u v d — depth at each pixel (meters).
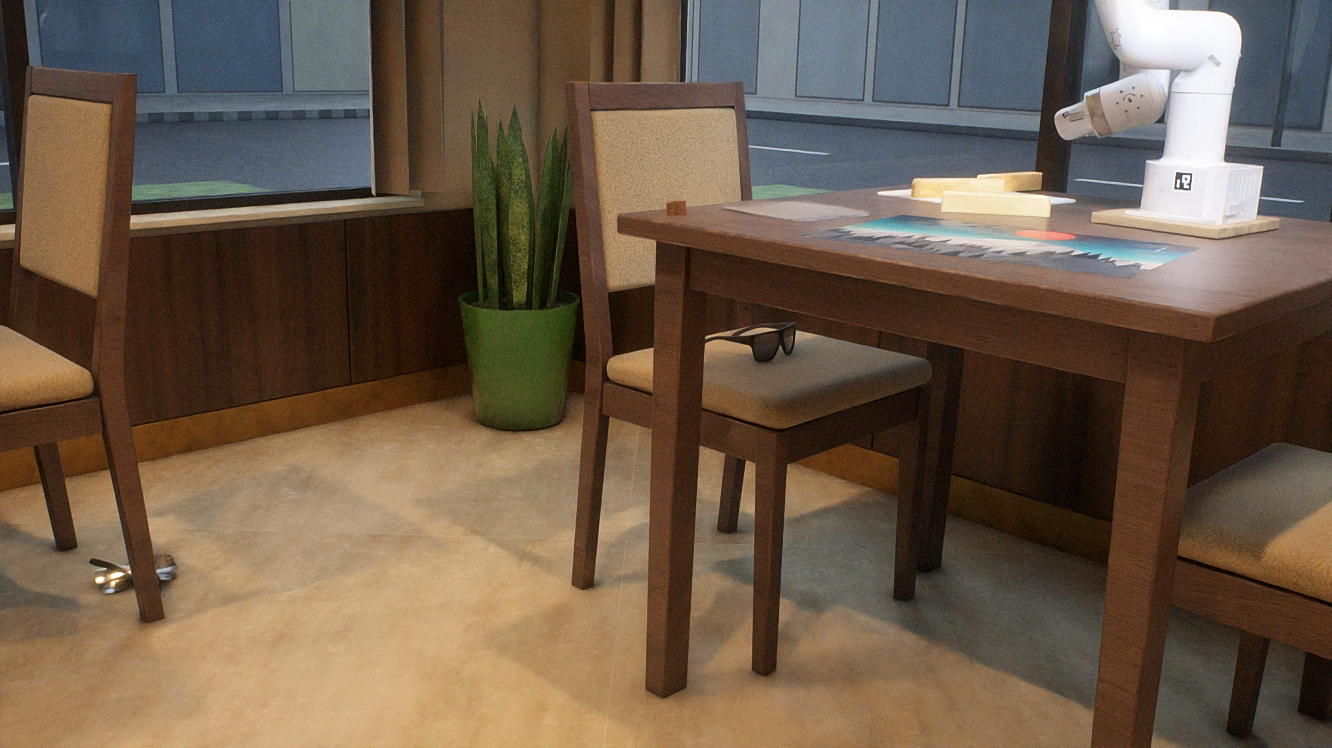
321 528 2.541
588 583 2.291
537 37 3.484
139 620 2.124
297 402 3.162
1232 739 1.841
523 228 3.088
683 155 2.267
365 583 2.291
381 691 1.914
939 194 2.022
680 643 1.914
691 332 1.776
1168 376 1.255
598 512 2.252
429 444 3.085
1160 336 1.255
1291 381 2.152
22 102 2.670
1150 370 1.268
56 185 2.093
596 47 3.190
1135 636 1.325
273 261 3.043
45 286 2.681
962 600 2.285
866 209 1.873
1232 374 2.224
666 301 1.770
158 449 2.928
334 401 3.238
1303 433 2.151
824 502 2.761
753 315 2.428
